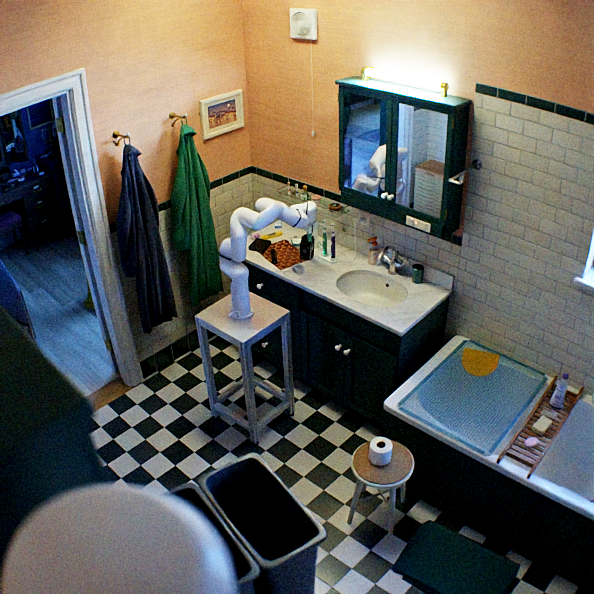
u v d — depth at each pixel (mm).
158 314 3658
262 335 3112
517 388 3108
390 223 3367
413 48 2738
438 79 2728
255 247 3645
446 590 2531
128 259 3365
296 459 3350
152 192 3293
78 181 3082
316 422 3600
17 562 688
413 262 3346
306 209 3179
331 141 3413
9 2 2293
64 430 952
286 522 2255
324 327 3369
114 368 3982
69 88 2755
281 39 3303
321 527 1971
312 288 3295
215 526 2089
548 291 2807
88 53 2763
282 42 3309
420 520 2936
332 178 3542
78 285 5021
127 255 3362
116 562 700
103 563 696
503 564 2619
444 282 3247
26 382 1017
